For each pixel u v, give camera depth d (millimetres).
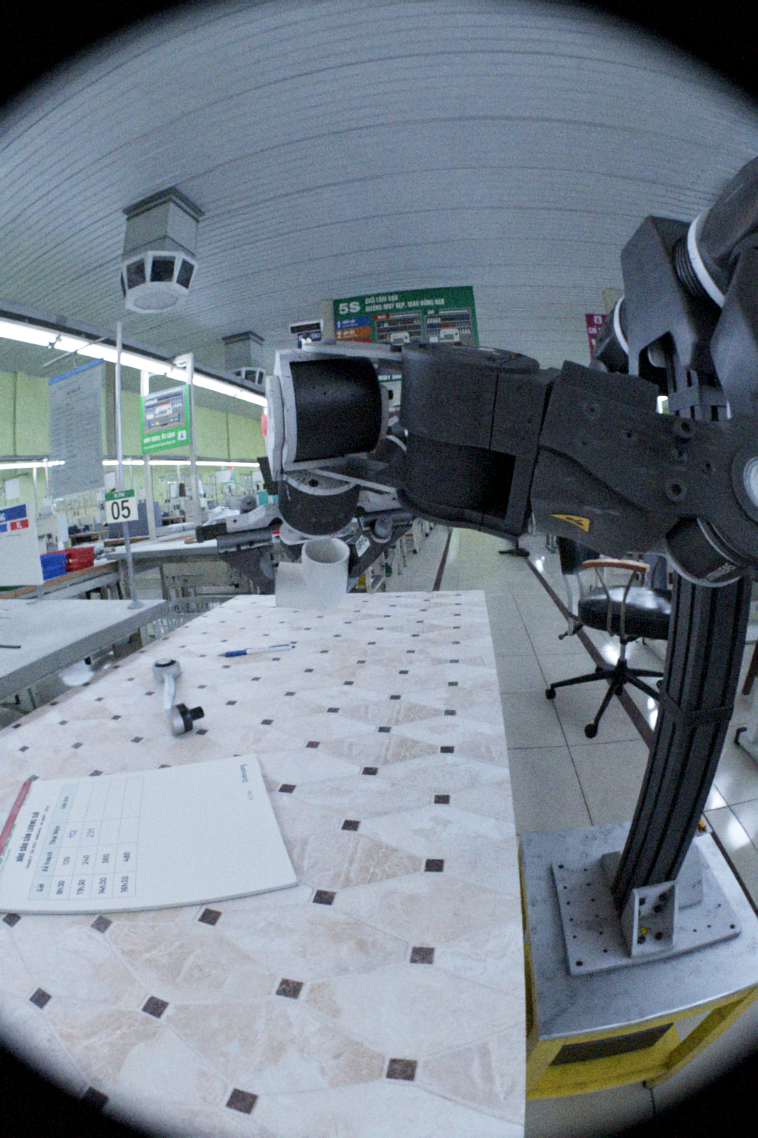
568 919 432
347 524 322
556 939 413
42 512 2954
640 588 1851
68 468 949
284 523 318
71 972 173
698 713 344
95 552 2300
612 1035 273
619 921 406
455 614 1010
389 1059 149
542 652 2621
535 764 1542
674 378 341
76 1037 123
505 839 335
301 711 601
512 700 2071
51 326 1850
